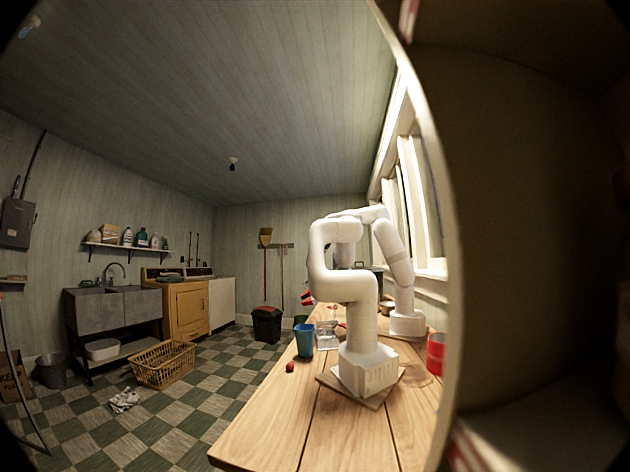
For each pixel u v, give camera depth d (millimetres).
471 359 68
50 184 715
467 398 64
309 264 431
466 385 66
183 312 1821
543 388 52
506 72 86
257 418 245
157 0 295
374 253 2294
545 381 54
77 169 983
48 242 726
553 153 73
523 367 60
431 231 918
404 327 591
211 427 766
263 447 182
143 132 1127
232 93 987
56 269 791
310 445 193
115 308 1087
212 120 1203
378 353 363
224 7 450
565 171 69
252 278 3037
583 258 60
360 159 1929
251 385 1301
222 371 1457
